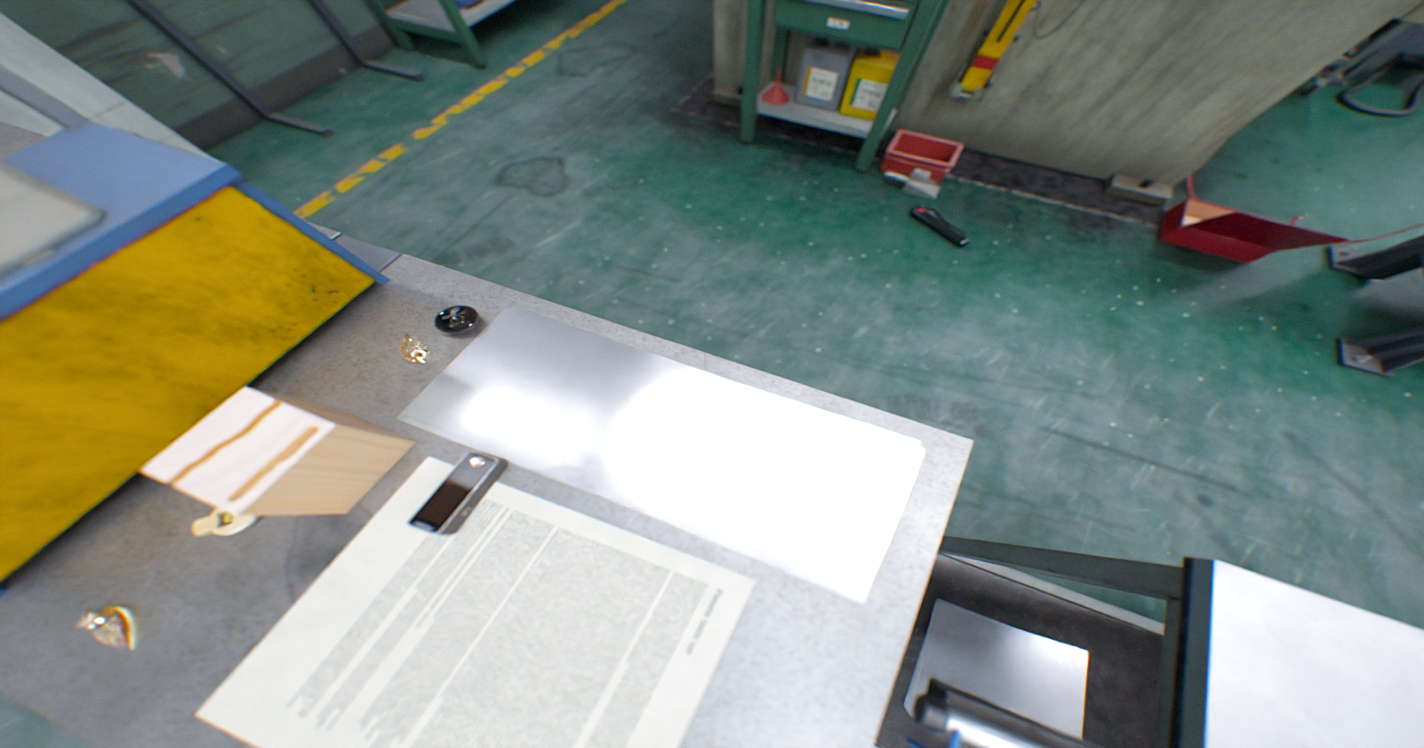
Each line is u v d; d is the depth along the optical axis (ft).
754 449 1.454
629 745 1.095
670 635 1.208
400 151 6.238
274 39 6.206
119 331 1.150
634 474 1.408
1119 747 2.780
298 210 5.658
